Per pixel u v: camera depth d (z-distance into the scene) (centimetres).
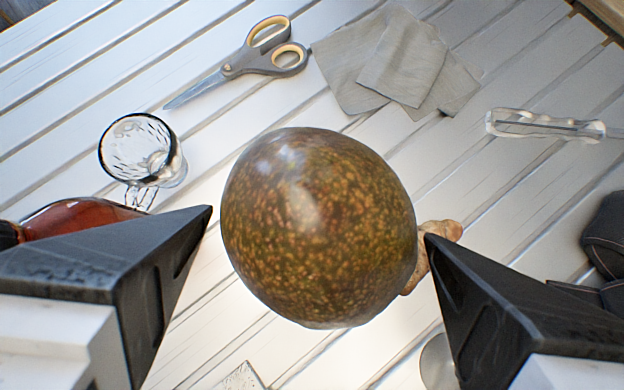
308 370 32.7
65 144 39.1
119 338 6.1
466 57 41.4
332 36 41.2
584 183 37.1
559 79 41.8
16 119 40.0
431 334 33.7
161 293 7.8
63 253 6.5
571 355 6.1
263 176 9.4
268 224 9.0
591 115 40.5
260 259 9.3
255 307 34.2
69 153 38.8
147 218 9.2
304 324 11.1
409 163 38.0
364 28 41.4
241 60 40.0
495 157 38.0
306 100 40.3
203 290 34.7
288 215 8.8
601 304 32.6
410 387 32.2
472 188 37.1
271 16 41.7
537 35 42.1
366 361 32.8
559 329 6.2
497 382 6.9
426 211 36.5
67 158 38.6
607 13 45.7
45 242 6.8
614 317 7.0
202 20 43.3
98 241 7.2
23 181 38.0
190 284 34.9
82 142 39.1
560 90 40.1
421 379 32.3
